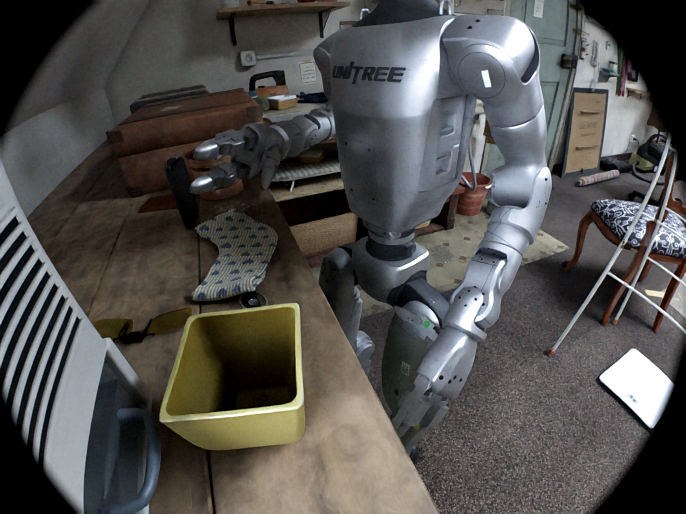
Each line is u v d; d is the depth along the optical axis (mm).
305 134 559
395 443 237
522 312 1454
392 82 356
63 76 803
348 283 683
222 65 1544
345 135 464
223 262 437
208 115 649
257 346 259
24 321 133
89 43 859
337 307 711
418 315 451
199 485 215
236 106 696
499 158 2571
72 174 907
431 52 320
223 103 761
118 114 1485
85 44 828
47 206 700
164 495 208
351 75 400
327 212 2118
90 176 862
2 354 108
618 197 2430
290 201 1981
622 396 1023
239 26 1469
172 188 485
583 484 825
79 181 835
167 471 223
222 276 408
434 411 401
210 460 231
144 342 333
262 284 406
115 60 1307
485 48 283
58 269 463
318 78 1748
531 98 315
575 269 1687
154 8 1288
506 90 305
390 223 481
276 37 1557
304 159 1650
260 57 1577
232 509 202
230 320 240
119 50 1274
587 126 2639
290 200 1977
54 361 149
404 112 365
